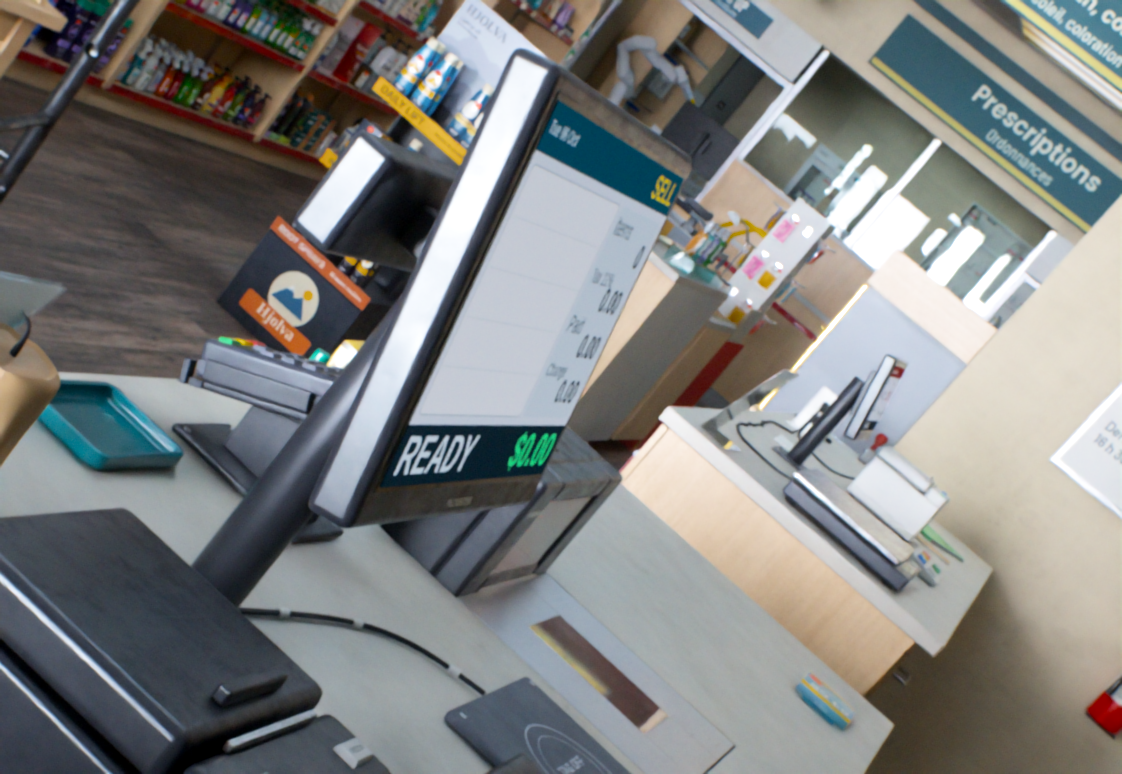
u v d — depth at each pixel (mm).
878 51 10996
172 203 6268
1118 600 5099
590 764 1457
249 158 7894
